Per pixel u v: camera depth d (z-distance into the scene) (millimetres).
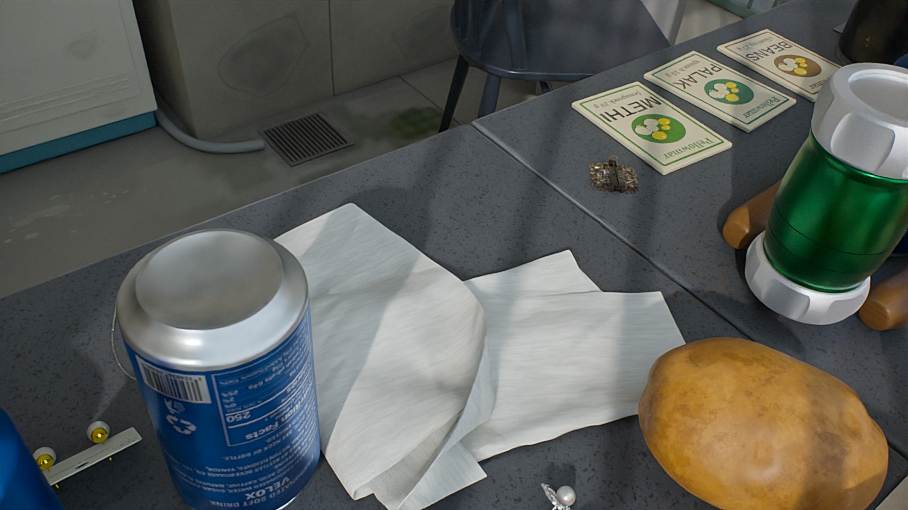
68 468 308
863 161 329
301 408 276
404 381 359
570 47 1606
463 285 402
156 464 328
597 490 331
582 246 451
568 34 1651
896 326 401
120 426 341
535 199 482
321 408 338
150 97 1986
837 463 286
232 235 263
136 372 248
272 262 255
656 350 389
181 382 235
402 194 478
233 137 2068
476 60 1544
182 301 244
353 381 350
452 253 440
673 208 484
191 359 229
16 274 1637
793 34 684
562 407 356
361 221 454
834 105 332
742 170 520
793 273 383
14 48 1706
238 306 243
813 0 744
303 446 292
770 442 288
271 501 296
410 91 2303
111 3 1781
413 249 436
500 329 386
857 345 404
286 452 282
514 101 2294
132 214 1807
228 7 1878
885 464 297
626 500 328
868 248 355
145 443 335
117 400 351
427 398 347
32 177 1888
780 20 705
